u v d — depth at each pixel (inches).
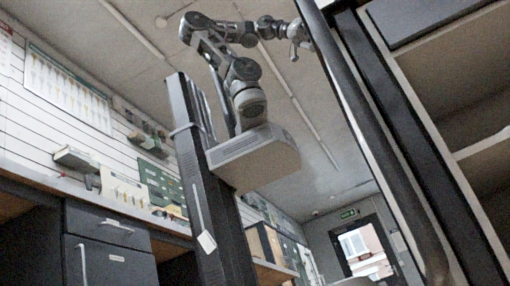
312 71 153.68
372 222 297.48
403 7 33.16
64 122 101.77
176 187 142.49
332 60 21.62
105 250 60.37
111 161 113.69
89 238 58.67
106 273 58.34
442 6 31.78
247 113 51.21
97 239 59.86
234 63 51.91
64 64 111.83
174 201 135.53
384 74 31.86
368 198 304.74
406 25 32.42
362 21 35.08
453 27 31.54
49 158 91.06
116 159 116.47
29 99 93.00
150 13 111.06
